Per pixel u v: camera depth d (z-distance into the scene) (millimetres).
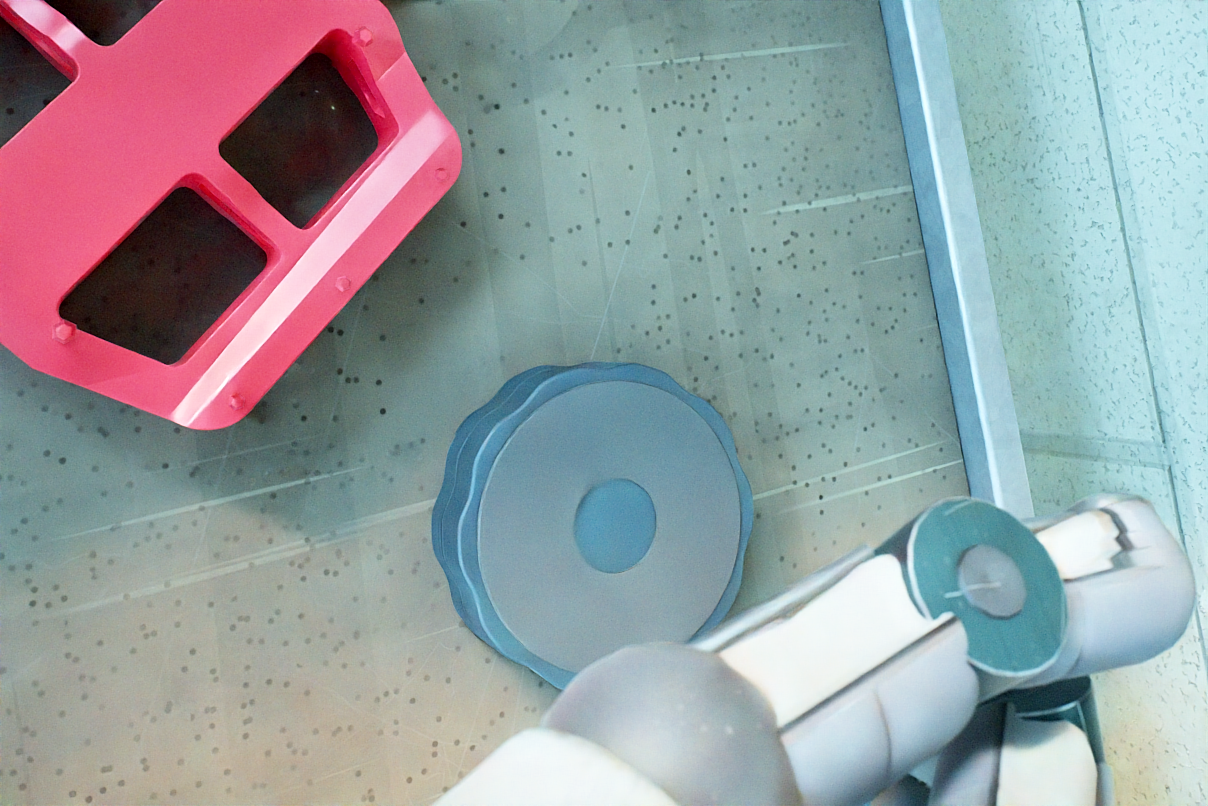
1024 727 122
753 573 302
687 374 300
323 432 263
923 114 327
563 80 295
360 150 273
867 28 333
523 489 255
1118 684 437
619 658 100
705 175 308
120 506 245
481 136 285
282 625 256
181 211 256
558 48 295
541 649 253
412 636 266
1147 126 390
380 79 253
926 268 333
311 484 261
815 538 310
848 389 319
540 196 289
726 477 275
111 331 248
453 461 265
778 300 313
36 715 236
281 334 236
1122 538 123
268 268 251
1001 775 112
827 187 322
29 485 239
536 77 292
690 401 274
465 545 250
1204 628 398
